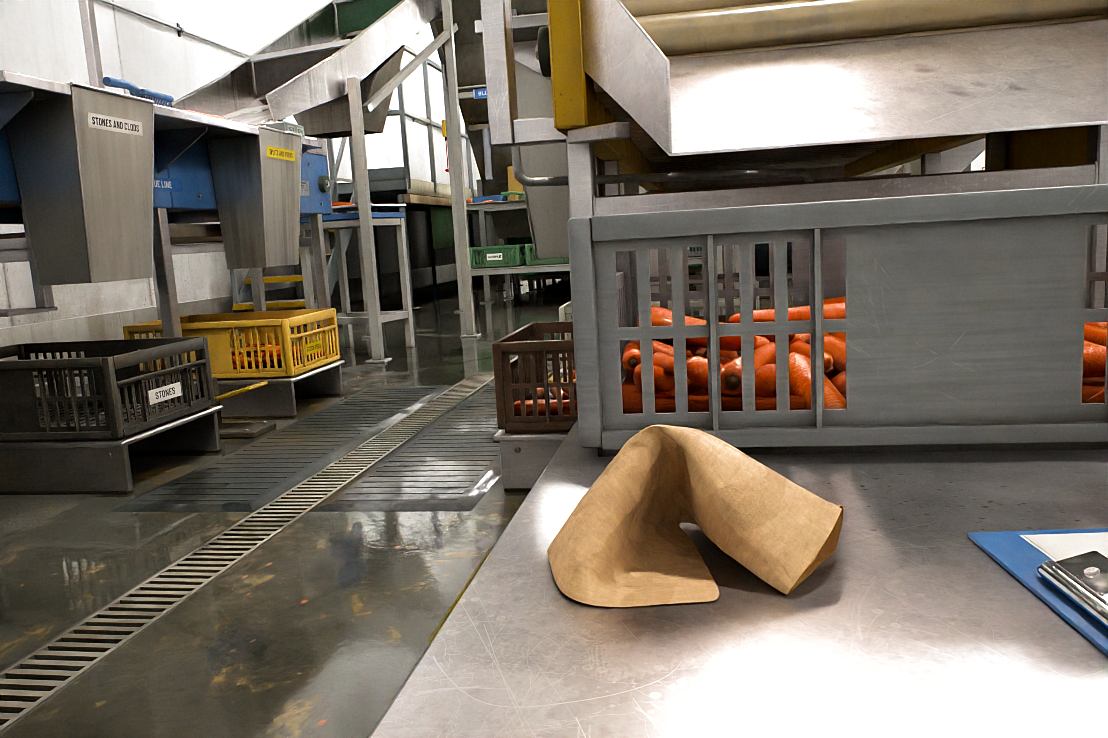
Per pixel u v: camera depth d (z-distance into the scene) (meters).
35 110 1.962
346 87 3.908
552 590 0.451
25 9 4.639
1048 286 0.634
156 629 1.270
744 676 0.354
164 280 2.573
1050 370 0.643
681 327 0.683
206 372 2.346
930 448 0.672
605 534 0.446
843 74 1.073
